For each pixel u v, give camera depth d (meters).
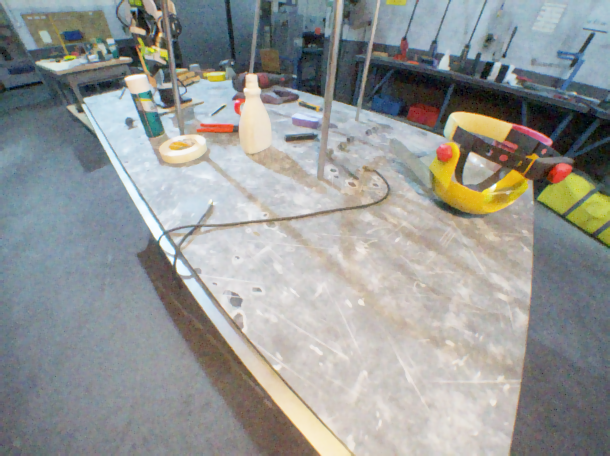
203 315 1.022
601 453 0.603
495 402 0.204
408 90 2.853
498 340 0.254
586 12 1.503
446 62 2.031
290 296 0.302
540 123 2.086
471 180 0.551
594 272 1.242
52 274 1.106
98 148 2.299
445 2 2.090
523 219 0.440
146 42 0.666
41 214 1.466
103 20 4.235
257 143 0.577
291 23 5.917
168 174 0.513
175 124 0.757
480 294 0.305
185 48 4.115
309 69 6.481
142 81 0.558
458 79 1.934
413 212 0.443
